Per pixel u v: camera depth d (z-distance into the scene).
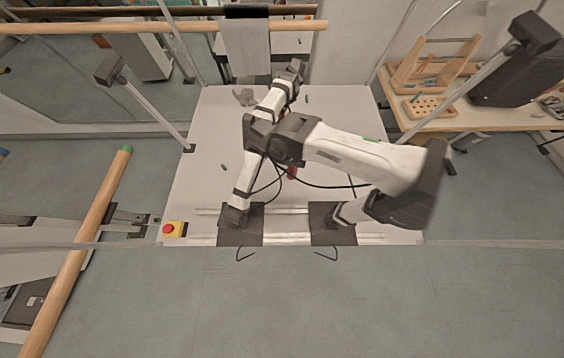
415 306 1.124
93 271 1.216
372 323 1.086
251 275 1.204
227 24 0.764
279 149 0.280
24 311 1.085
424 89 0.894
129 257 1.256
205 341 1.048
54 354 1.023
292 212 0.619
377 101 1.356
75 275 0.496
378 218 0.286
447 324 1.083
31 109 1.340
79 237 0.518
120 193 1.479
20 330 1.041
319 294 1.154
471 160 1.623
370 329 1.073
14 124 1.529
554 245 0.311
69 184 1.518
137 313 1.110
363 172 0.219
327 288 1.169
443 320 1.092
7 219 0.693
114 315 1.105
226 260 1.247
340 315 1.104
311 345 1.040
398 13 0.826
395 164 0.184
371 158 0.197
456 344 1.041
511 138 1.739
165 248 1.283
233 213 0.467
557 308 1.119
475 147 1.690
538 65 0.671
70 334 1.064
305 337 1.056
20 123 1.518
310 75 1.129
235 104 0.922
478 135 1.459
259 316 1.102
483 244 0.420
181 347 1.036
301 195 0.691
